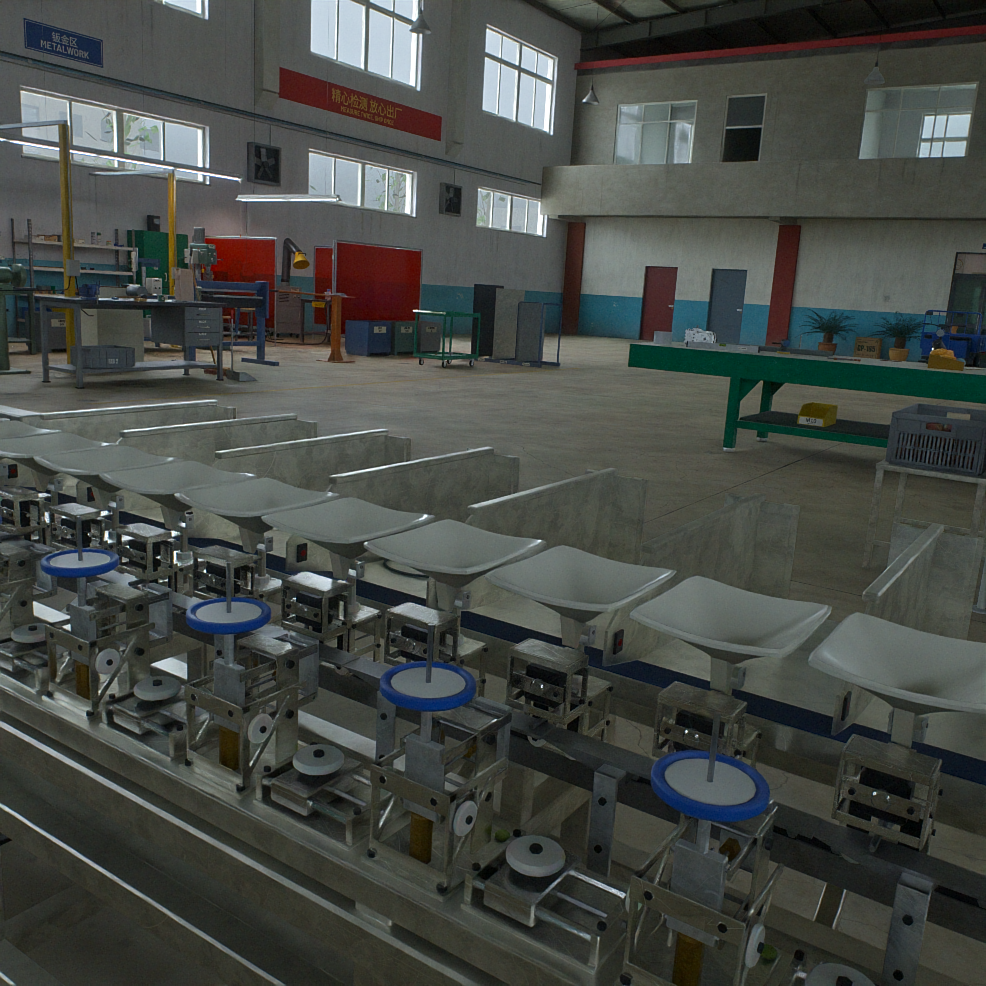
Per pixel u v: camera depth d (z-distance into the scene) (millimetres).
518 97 24691
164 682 1128
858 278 23270
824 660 788
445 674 862
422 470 1638
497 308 15013
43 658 1258
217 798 980
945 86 21666
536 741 999
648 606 890
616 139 26359
